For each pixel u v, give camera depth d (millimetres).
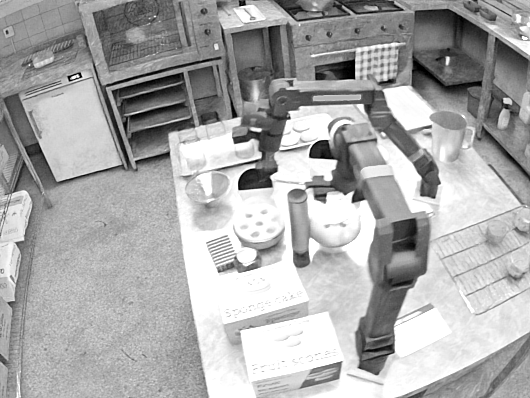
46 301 2249
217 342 994
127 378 1856
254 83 3043
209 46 2549
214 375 926
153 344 1994
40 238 2653
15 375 1870
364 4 2791
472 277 1015
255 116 1048
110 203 2828
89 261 2454
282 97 1002
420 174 1171
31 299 2267
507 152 2710
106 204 2825
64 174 2994
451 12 3387
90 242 2573
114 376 1867
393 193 636
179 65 2663
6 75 2662
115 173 3072
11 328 1925
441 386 1385
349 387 859
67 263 2459
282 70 3129
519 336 849
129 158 2972
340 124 832
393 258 616
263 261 1165
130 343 2008
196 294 1109
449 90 3408
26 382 1839
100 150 2942
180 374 1857
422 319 953
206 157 1543
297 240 1059
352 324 981
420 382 832
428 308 973
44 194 2786
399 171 1363
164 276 2313
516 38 2163
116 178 3025
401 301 687
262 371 816
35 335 2070
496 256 1047
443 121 1379
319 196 928
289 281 978
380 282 620
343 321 992
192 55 2564
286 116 1081
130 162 3148
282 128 1079
